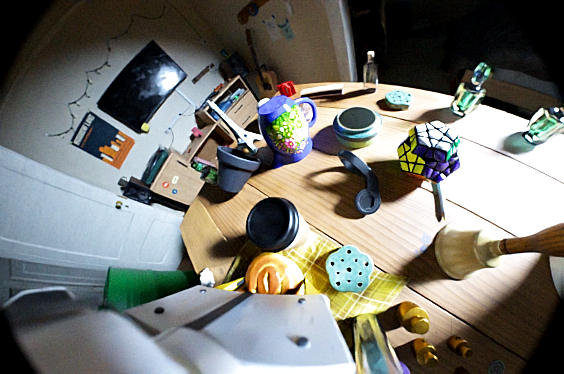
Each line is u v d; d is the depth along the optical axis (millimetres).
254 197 308
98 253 715
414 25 1022
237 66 1232
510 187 72
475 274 76
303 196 251
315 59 925
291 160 285
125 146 1019
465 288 81
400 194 170
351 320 137
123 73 660
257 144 385
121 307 405
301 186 261
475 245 69
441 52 807
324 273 182
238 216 309
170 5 578
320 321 57
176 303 68
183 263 1495
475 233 74
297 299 89
